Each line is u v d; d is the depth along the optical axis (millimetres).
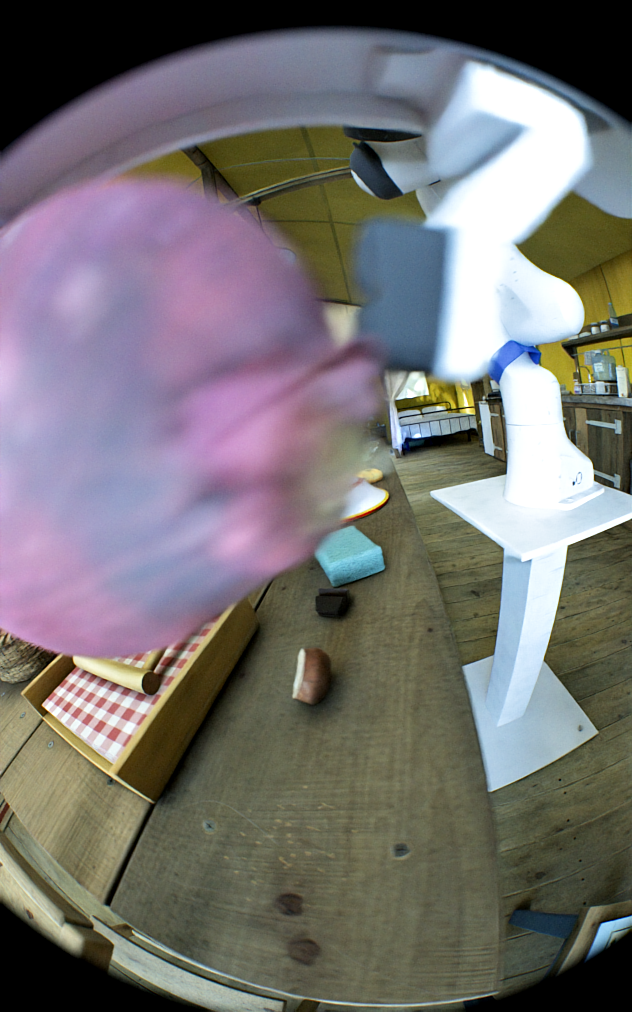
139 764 108
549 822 343
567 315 256
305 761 138
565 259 1285
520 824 379
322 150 847
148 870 60
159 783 114
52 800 81
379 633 234
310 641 243
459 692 159
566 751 501
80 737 130
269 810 108
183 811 104
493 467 3380
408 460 4879
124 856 64
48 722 147
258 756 144
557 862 224
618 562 1126
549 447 389
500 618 628
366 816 99
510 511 442
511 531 380
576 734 530
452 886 52
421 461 4581
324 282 3552
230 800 114
